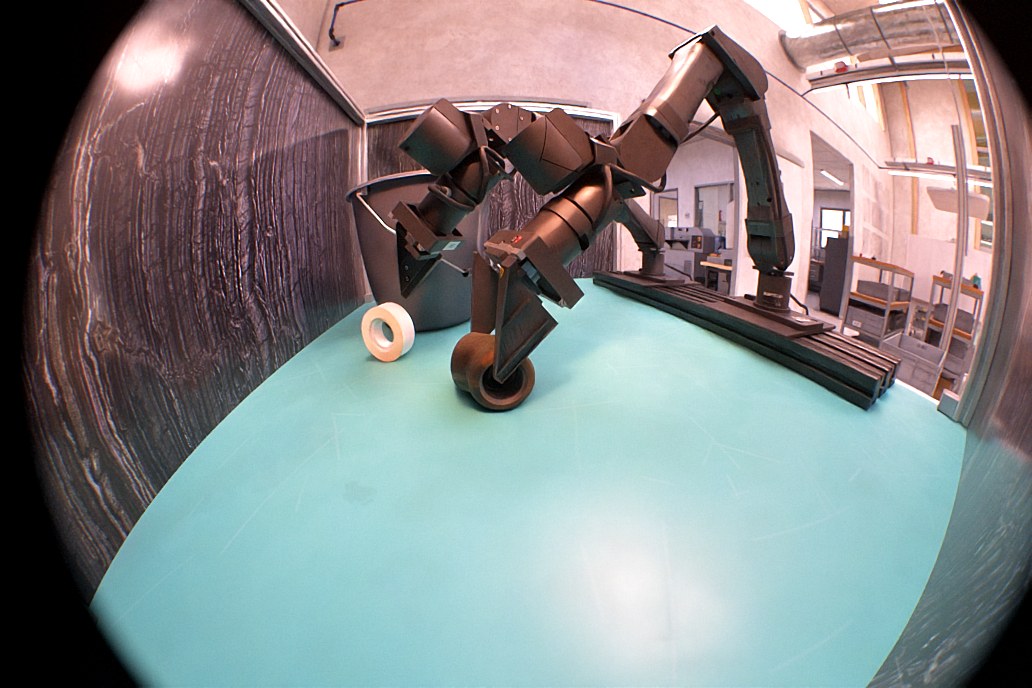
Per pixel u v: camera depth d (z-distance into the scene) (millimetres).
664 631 93
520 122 325
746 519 145
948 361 897
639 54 1753
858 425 202
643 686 69
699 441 225
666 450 220
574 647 91
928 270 1475
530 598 116
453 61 1487
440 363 394
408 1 1141
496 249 245
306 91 351
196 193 161
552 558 139
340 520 147
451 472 203
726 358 381
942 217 2387
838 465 164
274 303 375
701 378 330
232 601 64
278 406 271
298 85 315
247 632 54
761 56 1922
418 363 395
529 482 196
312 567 109
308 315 499
